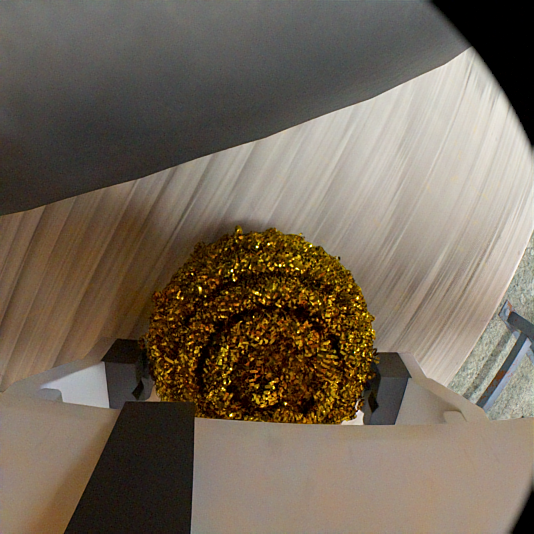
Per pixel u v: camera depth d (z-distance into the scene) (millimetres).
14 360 140
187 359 88
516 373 774
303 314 82
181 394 92
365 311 89
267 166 98
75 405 72
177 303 93
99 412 69
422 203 87
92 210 115
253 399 82
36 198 63
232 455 55
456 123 74
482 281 86
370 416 89
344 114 86
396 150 85
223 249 93
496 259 82
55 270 124
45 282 127
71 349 132
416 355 100
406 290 96
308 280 83
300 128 92
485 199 78
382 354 93
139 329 123
